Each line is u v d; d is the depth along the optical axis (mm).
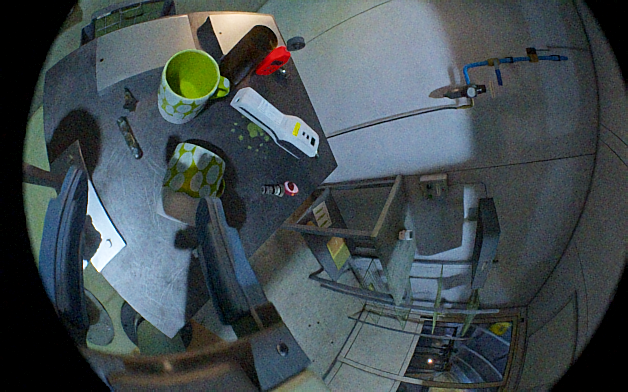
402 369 1263
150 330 357
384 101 1001
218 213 90
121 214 151
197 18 238
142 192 186
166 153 223
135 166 178
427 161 1052
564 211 577
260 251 1231
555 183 591
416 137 1015
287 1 876
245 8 890
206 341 717
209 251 80
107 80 111
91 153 111
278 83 428
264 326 55
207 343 715
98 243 104
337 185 1463
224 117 313
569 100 354
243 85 348
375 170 1278
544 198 675
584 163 382
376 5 706
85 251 69
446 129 898
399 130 1047
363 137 1192
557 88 388
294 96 471
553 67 351
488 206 732
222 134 309
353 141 1245
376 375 1327
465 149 889
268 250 1286
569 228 558
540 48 356
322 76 1096
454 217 1132
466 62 660
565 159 496
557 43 252
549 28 241
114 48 103
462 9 509
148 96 190
